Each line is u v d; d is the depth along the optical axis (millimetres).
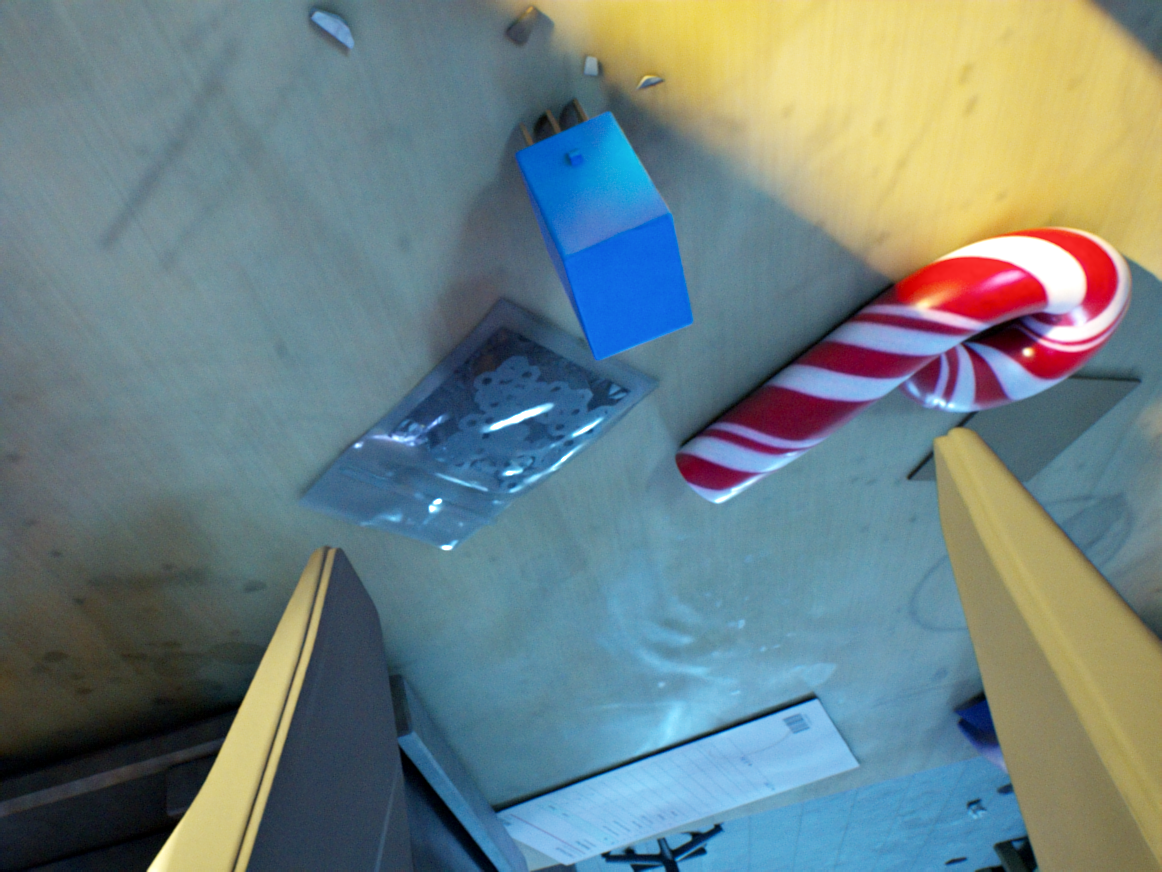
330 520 234
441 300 185
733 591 294
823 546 281
